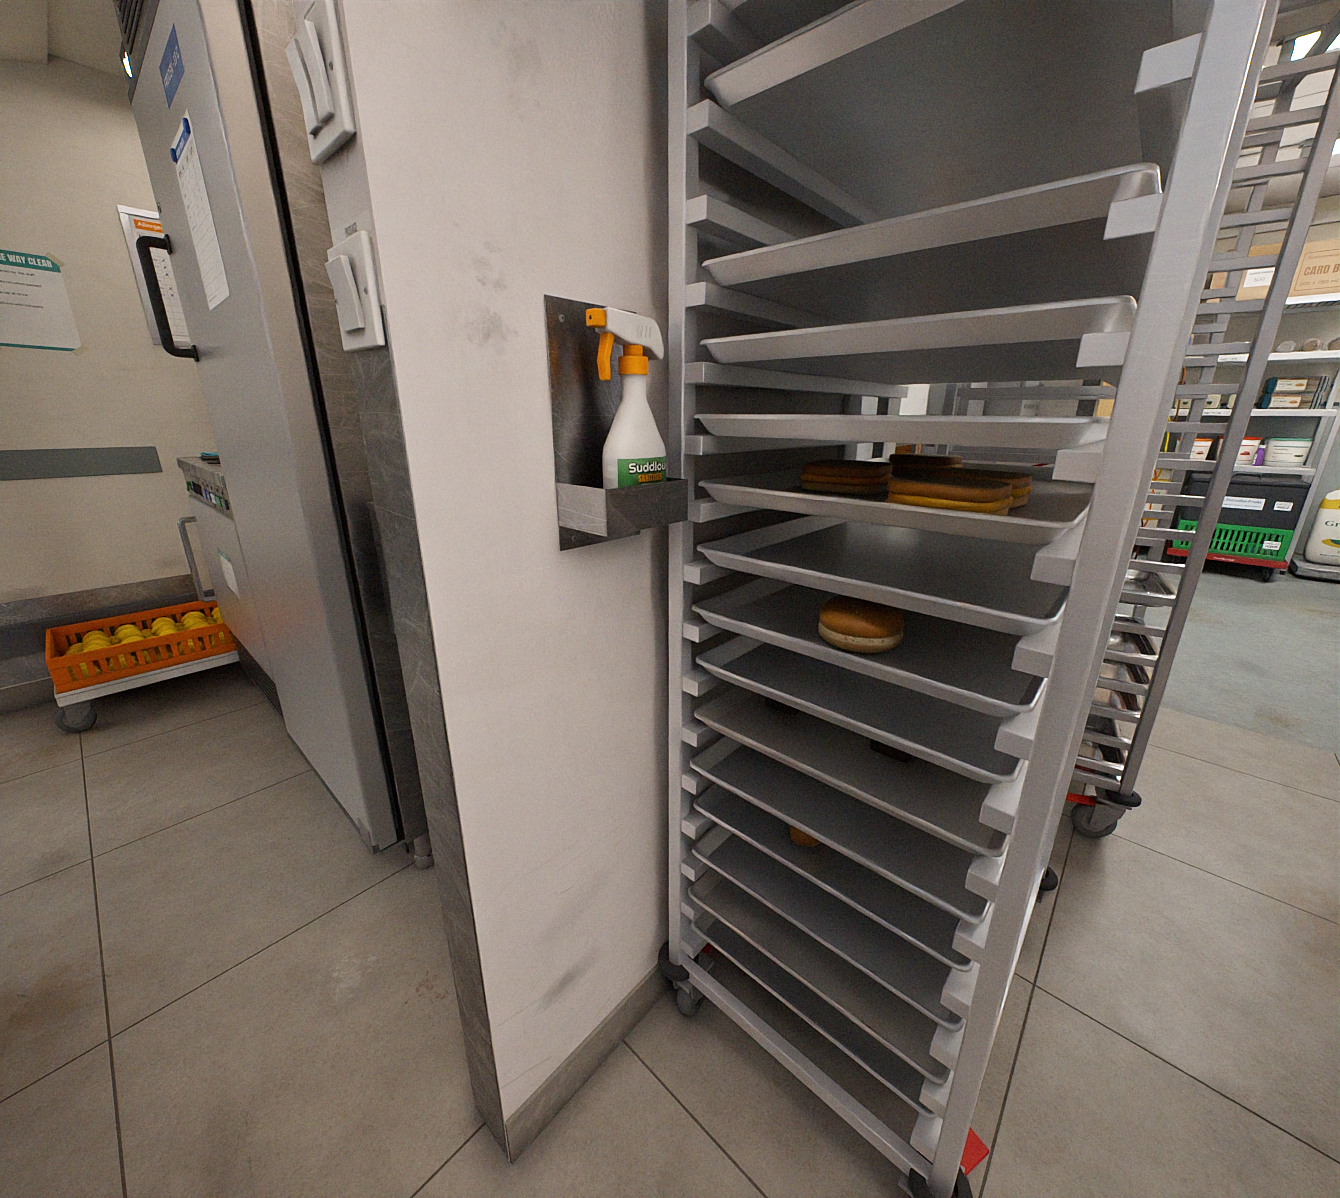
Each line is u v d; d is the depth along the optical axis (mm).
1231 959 1094
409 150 435
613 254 601
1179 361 802
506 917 686
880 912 675
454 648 555
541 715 660
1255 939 1137
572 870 761
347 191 447
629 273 623
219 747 1756
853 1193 760
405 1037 946
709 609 742
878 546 805
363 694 1076
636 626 756
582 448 619
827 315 783
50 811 1470
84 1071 893
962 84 513
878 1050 745
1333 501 3659
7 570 1885
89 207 1856
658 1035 952
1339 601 3260
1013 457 1299
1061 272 541
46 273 1815
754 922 841
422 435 488
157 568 2173
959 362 599
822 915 762
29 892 1223
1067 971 1068
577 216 558
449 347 490
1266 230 3804
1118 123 579
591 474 637
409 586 546
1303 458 3677
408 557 531
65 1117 835
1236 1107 859
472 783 605
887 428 503
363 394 515
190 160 913
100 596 2067
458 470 520
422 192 448
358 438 975
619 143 578
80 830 1405
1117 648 1404
